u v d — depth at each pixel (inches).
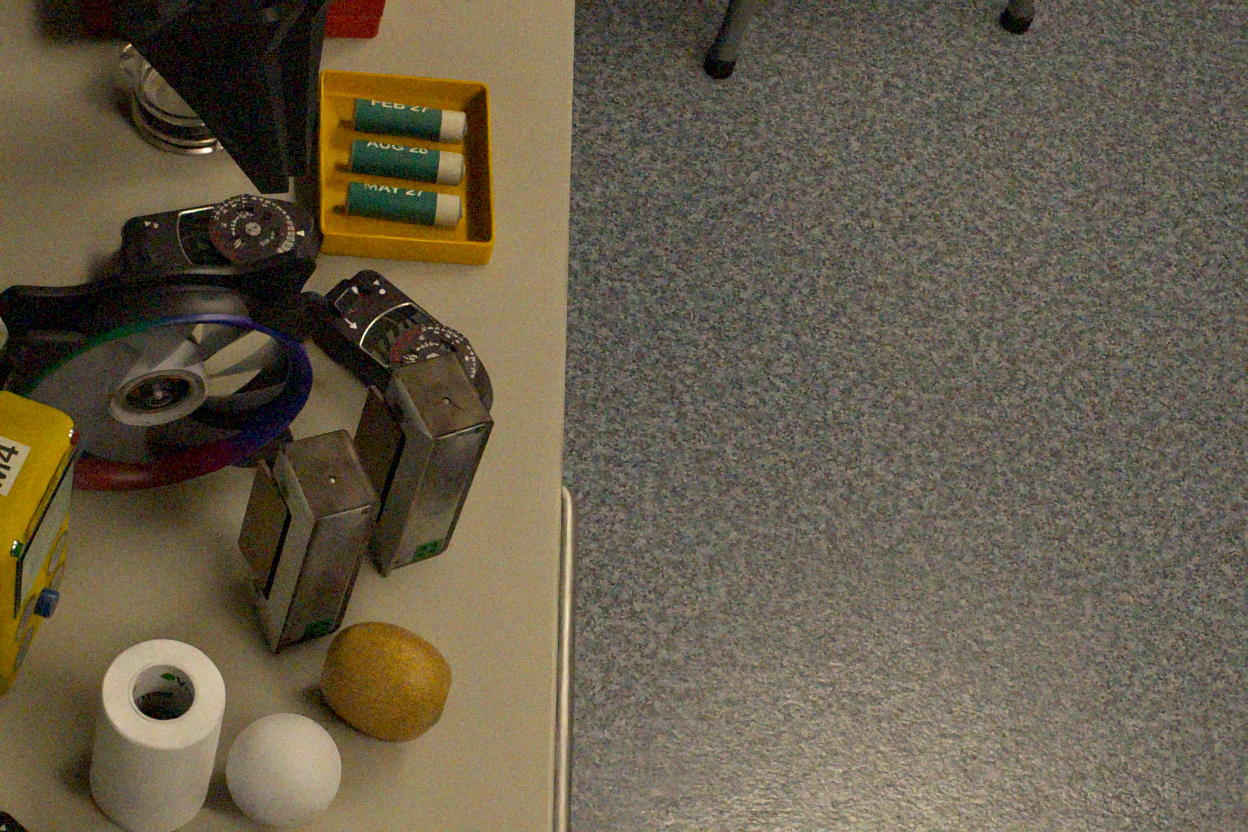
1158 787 87.12
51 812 42.57
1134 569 91.21
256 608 44.89
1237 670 89.95
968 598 89.39
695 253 94.44
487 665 45.31
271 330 42.89
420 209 48.99
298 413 45.13
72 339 41.64
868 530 90.00
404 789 43.89
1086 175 99.61
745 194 96.17
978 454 92.39
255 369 44.62
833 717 86.18
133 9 36.37
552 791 44.41
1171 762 87.68
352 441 42.45
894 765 85.72
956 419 92.95
